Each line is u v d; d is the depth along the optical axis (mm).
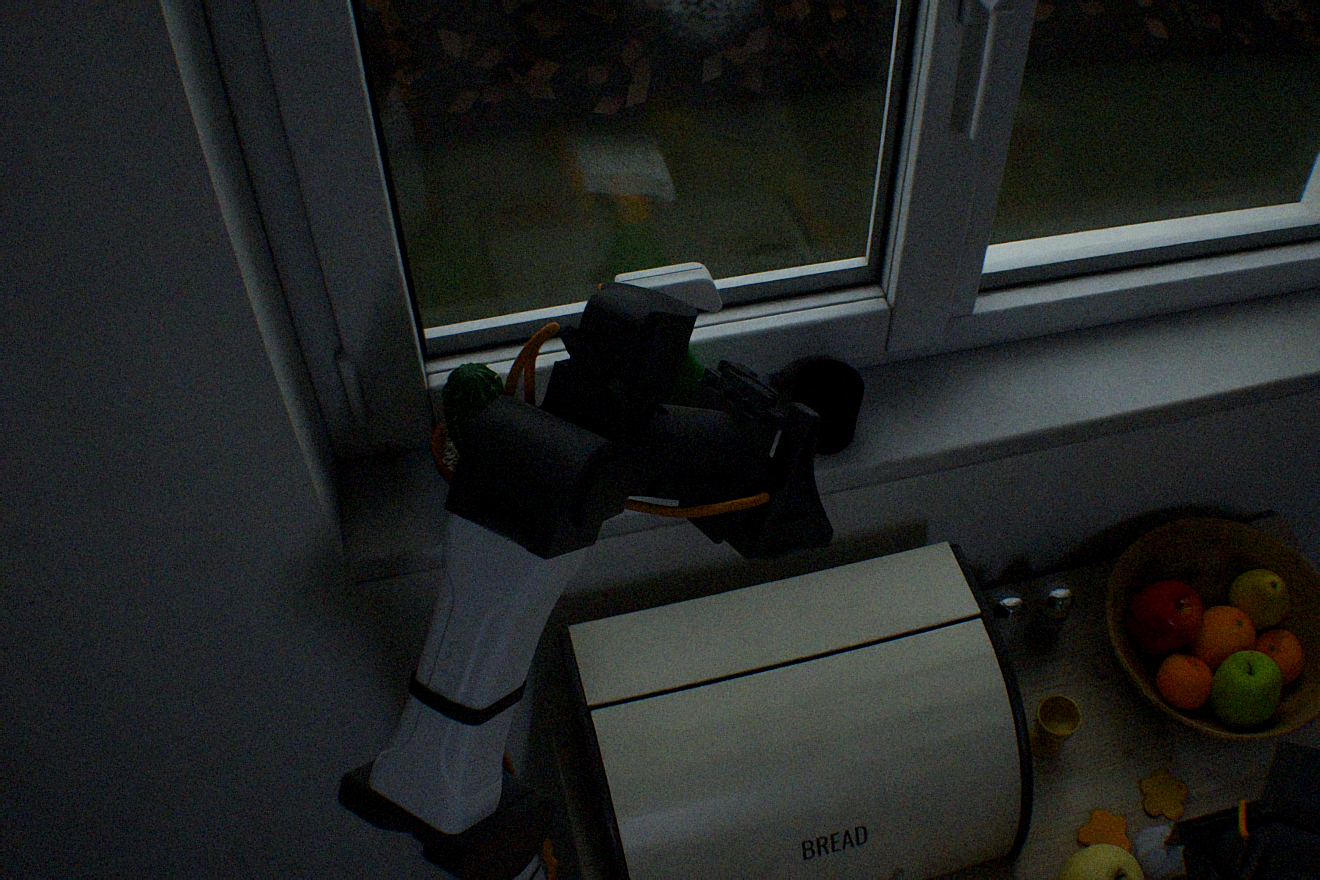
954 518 1222
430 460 1132
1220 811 937
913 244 1060
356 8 812
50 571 968
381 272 948
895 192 1052
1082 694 1222
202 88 739
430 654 661
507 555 636
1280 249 1255
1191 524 1269
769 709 1027
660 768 1000
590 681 1040
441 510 1093
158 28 648
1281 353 1217
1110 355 1215
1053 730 1160
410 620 1135
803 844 1010
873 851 1032
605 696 1030
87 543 953
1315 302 1271
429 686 661
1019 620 1206
